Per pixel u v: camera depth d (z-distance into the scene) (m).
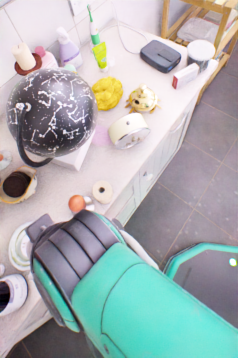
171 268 0.967
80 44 0.923
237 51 1.878
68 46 0.777
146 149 0.651
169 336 0.111
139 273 0.144
